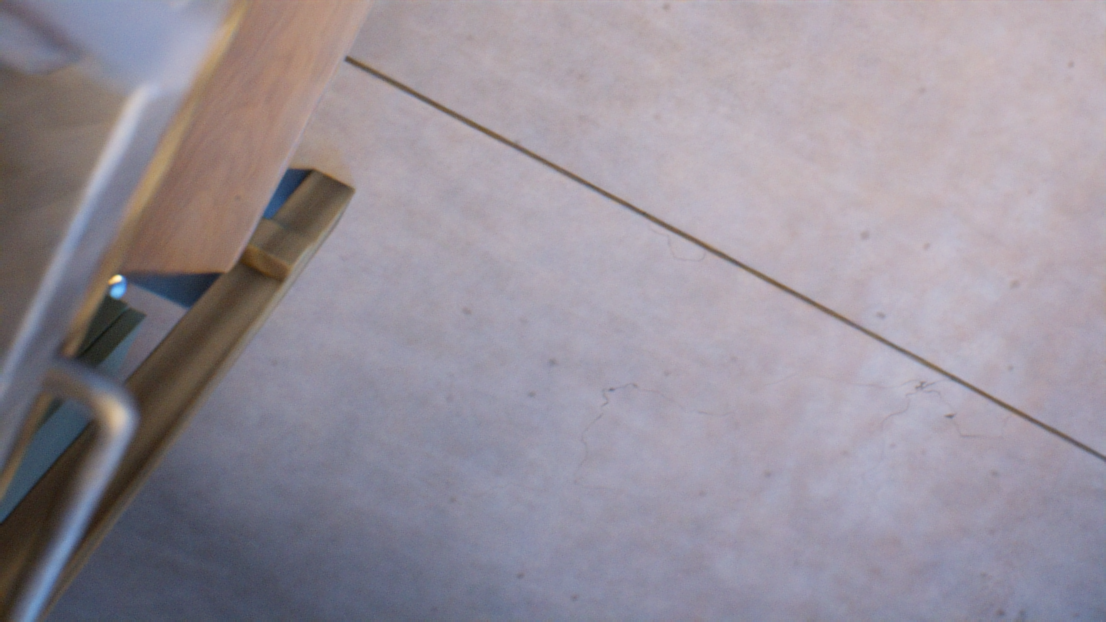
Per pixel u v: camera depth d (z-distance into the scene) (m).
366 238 1.216
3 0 0.097
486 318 1.243
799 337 1.254
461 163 1.195
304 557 1.321
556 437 1.284
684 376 1.265
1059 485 1.307
